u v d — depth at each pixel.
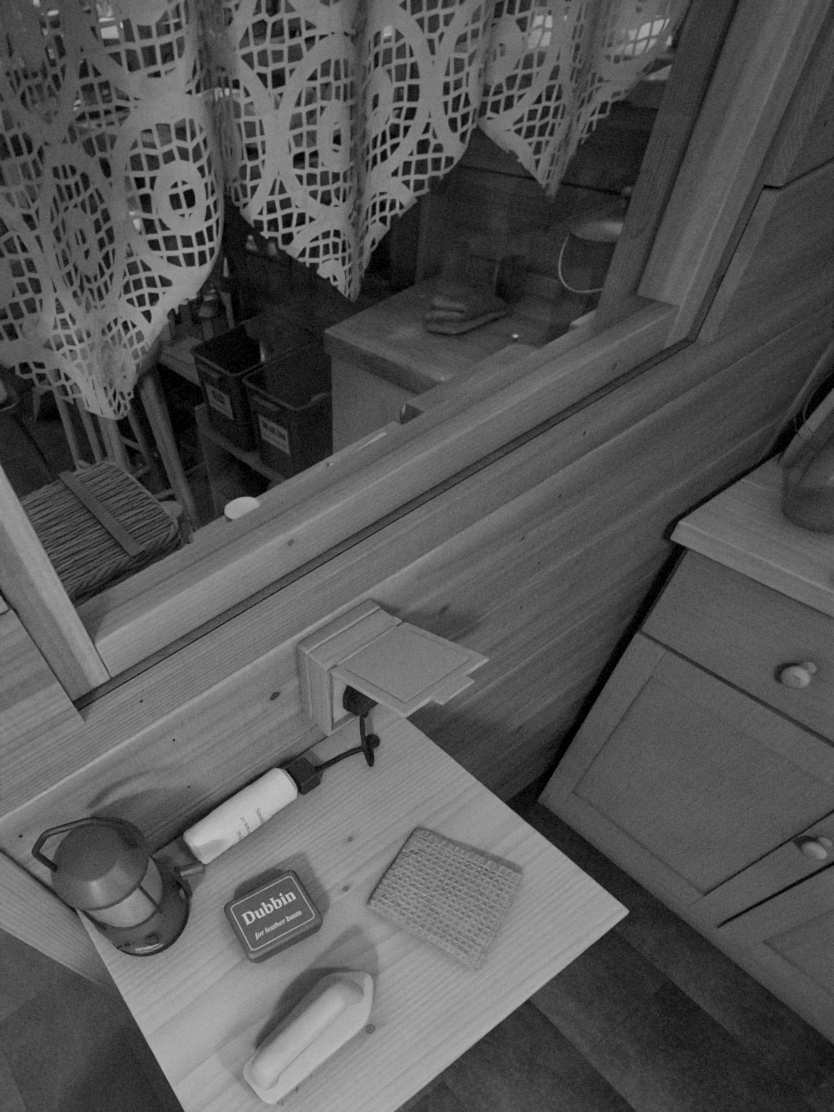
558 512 0.734
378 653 0.564
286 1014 0.601
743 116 0.523
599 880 1.519
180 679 0.544
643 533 0.927
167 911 0.610
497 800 0.689
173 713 0.574
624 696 1.176
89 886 0.516
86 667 0.506
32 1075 1.480
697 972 1.375
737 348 0.707
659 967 1.392
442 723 0.992
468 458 0.605
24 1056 1.507
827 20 0.485
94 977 0.873
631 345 0.631
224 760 0.684
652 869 1.392
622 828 1.409
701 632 0.972
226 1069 0.583
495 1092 1.312
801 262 0.659
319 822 0.710
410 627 0.581
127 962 0.655
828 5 0.477
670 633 1.018
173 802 0.683
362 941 0.628
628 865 1.491
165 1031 0.611
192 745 0.628
